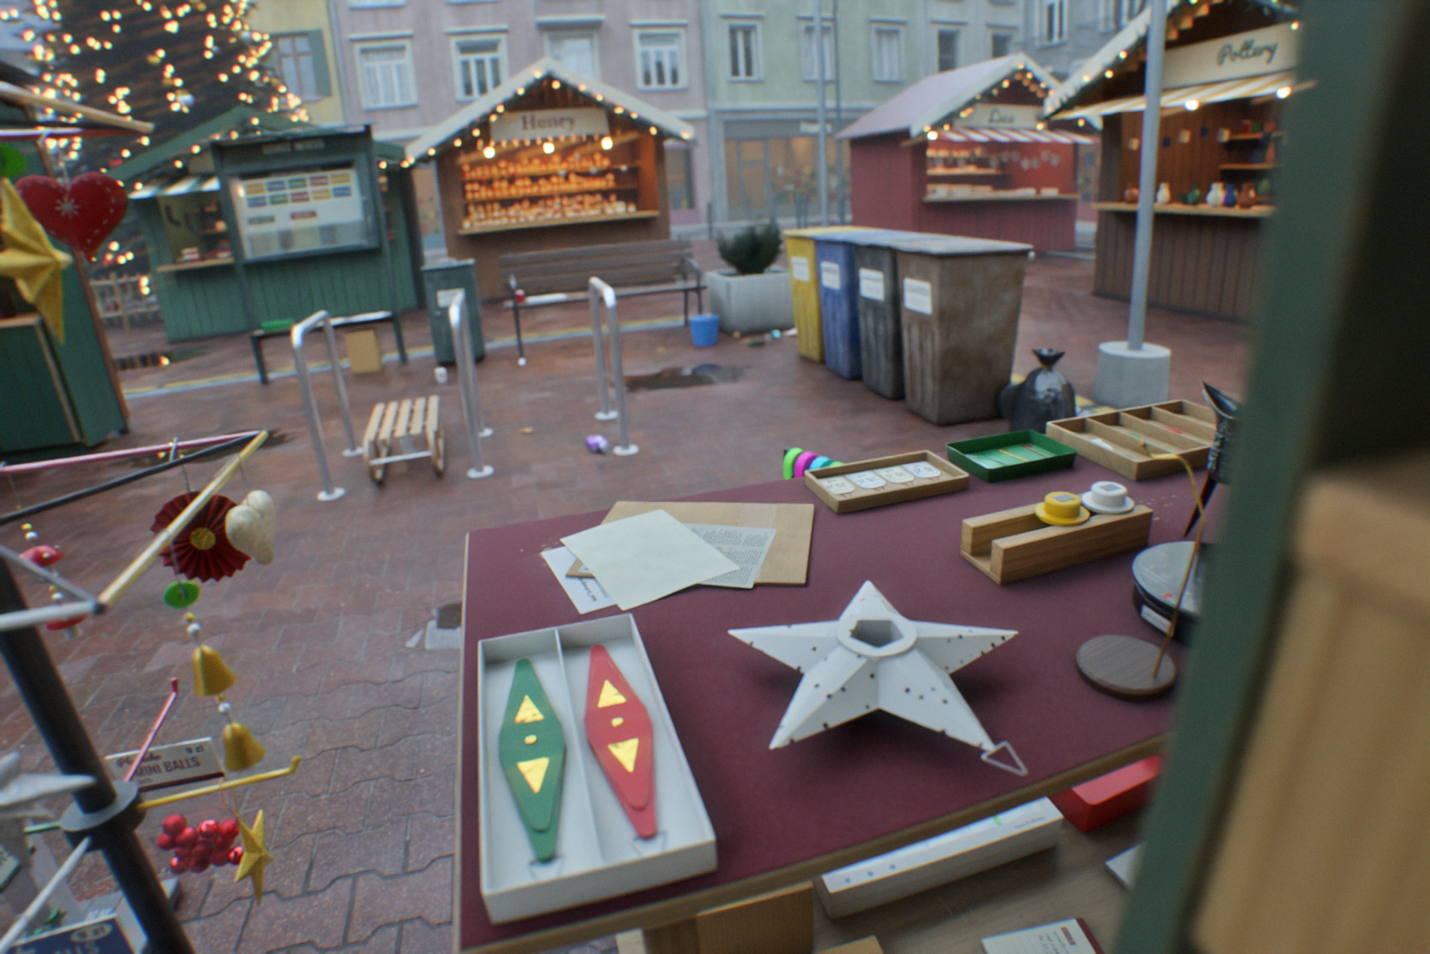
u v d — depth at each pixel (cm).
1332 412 12.6
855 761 55.8
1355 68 10.9
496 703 64.3
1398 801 12.1
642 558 89.3
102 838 60.3
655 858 45.0
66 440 418.5
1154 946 18.0
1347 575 12.2
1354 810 12.8
